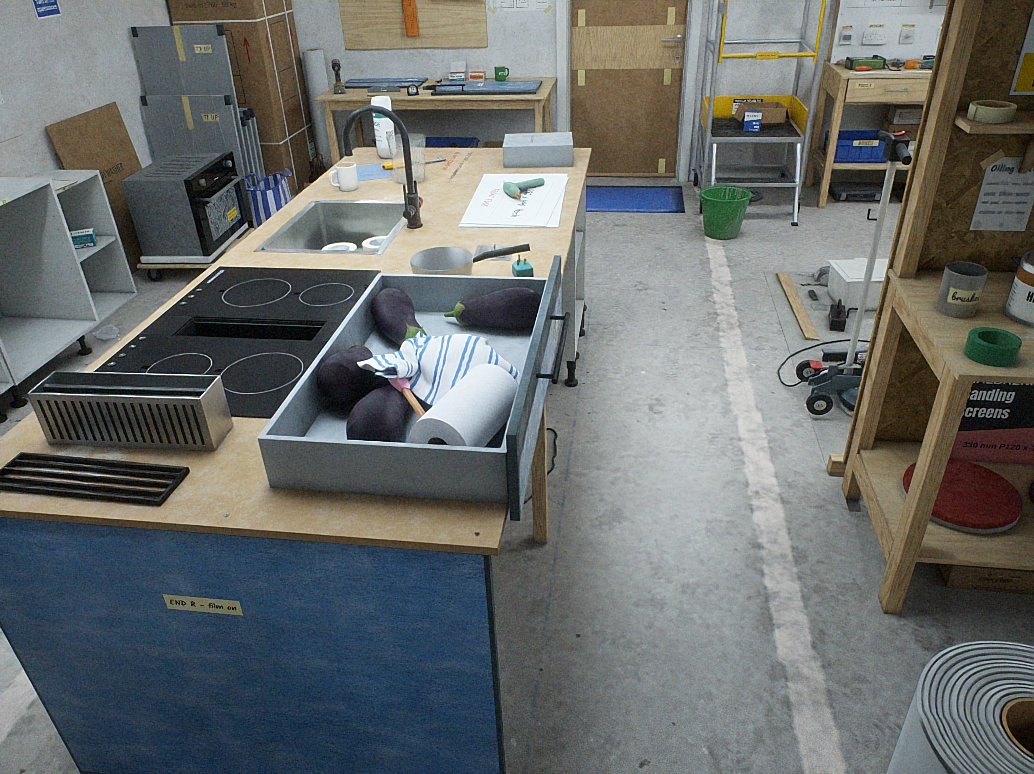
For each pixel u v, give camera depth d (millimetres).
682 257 4654
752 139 5040
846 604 2314
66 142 4271
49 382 1605
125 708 1750
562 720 2016
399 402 1534
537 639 2243
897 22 5057
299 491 1448
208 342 1970
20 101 3994
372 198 2958
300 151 5880
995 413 2424
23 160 4031
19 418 3368
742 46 5387
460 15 5532
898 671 2107
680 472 2883
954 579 2332
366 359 1659
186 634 1577
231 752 1781
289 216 2811
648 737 1966
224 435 1606
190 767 1841
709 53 5440
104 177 4543
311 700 1632
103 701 1748
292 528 1360
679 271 4476
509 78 5687
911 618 2261
